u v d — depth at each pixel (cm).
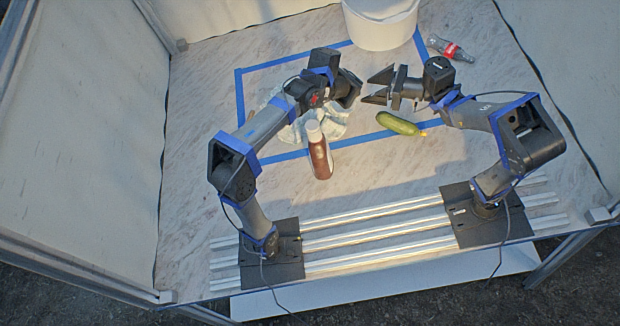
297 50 157.3
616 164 98.9
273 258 110.6
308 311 186.8
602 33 93.8
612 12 89.0
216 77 160.0
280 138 134.5
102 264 101.5
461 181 115.3
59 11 106.0
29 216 82.5
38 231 84.2
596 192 105.4
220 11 163.2
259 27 169.4
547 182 109.6
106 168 111.7
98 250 101.2
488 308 170.6
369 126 131.8
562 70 112.9
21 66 83.1
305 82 87.6
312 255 114.2
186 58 170.0
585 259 171.6
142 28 154.1
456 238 104.0
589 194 105.6
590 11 95.7
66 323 211.1
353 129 132.6
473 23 143.9
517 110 73.8
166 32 163.0
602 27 93.1
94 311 210.9
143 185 128.5
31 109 89.2
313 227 115.2
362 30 140.6
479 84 130.4
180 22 164.5
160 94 157.0
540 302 167.4
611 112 96.8
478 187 95.3
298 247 111.4
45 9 101.3
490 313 169.5
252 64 159.0
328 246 111.5
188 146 145.1
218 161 83.7
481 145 119.5
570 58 107.8
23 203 81.6
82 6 118.0
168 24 165.8
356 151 128.2
